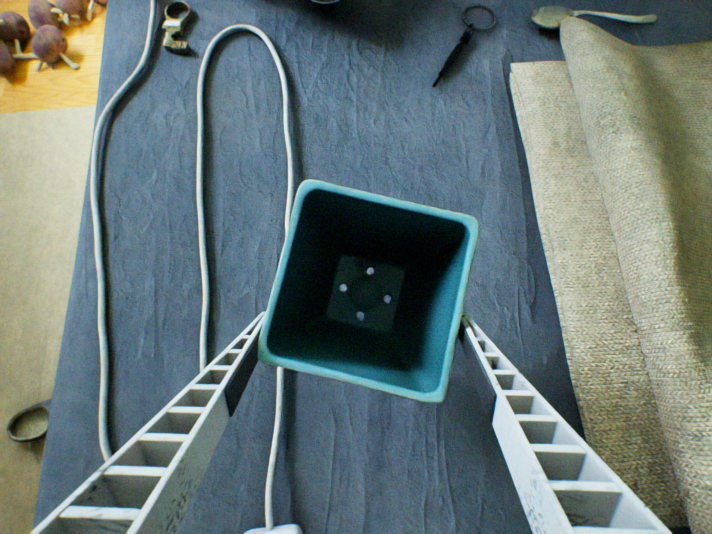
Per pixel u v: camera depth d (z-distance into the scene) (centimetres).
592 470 9.3
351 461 26.8
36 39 92.7
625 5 37.5
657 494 23.5
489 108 34.2
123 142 33.3
